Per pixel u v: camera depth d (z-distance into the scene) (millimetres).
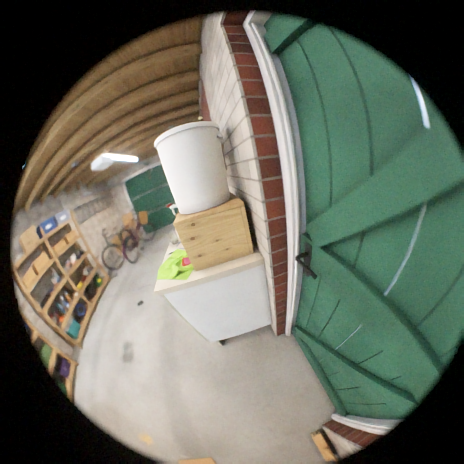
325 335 539
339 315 419
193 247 633
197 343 1140
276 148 391
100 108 395
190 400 626
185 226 575
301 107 262
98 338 1024
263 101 295
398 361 119
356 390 265
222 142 755
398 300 177
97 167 1139
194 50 257
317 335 624
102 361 736
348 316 368
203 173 517
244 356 991
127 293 1872
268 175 432
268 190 459
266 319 1029
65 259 1238
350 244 319
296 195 439
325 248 419
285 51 125
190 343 1141
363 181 199
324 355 516
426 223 101
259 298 856
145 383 690
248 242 704
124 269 2590
